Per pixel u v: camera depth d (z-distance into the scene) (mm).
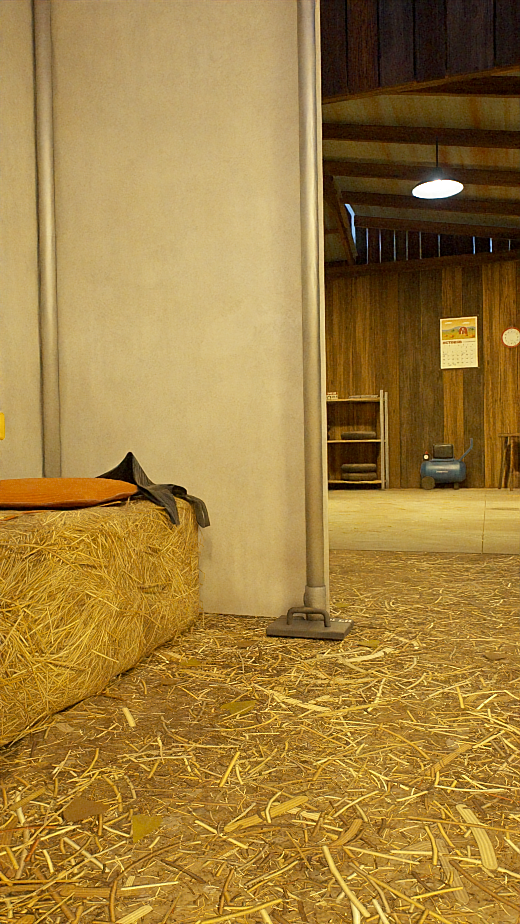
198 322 1992
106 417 2091
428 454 7822
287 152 1901
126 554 1455
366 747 1115
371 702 1312
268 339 1926
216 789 985
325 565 1891
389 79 3179
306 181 1831
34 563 1176
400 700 1320
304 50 1825
